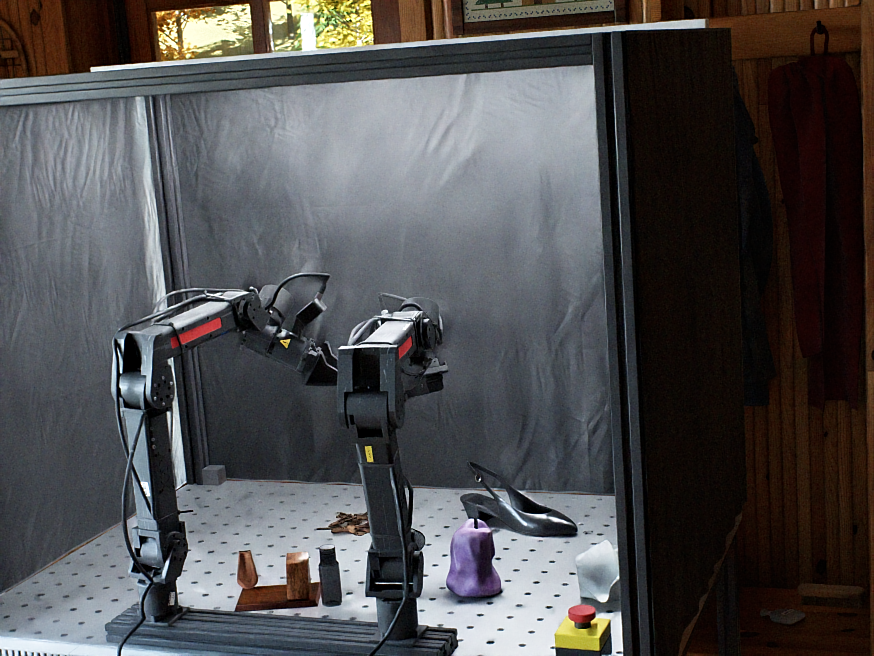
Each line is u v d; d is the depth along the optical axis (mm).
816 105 3047
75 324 2724
